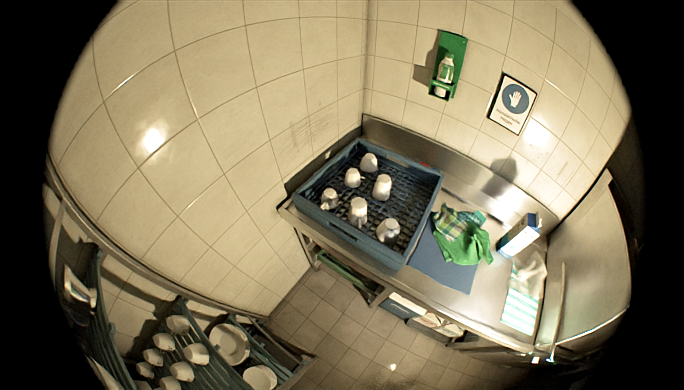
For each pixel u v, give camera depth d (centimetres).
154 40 13.3
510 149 65.2
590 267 23.2
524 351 36.4
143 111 21.2
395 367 101.6
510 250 61.2
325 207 80.4
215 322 72.1
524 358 42.8
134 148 22.8
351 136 109.8
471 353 79.8
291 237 105.9
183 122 32.4
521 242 54.9
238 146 51.5
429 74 68.7
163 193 34.7
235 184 57.2
